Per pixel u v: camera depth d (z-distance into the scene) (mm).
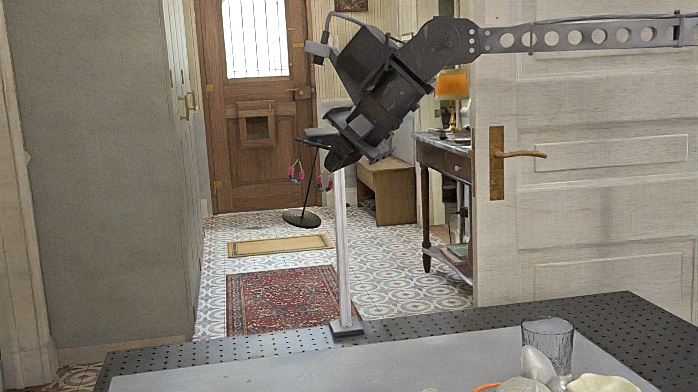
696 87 1910
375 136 909
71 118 2922
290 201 6264
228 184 6134
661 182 1948
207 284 4182
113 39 2896
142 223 3056
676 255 2004
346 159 937
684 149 1946
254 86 6019
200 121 5990
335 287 3985
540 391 693
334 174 1296
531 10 1815
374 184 5418
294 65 6049
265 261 4618
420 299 3740
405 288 3932
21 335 2872
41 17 2831
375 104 891
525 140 1879
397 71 884
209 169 6079
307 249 4845
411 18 5264
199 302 3864
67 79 2892
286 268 4408
